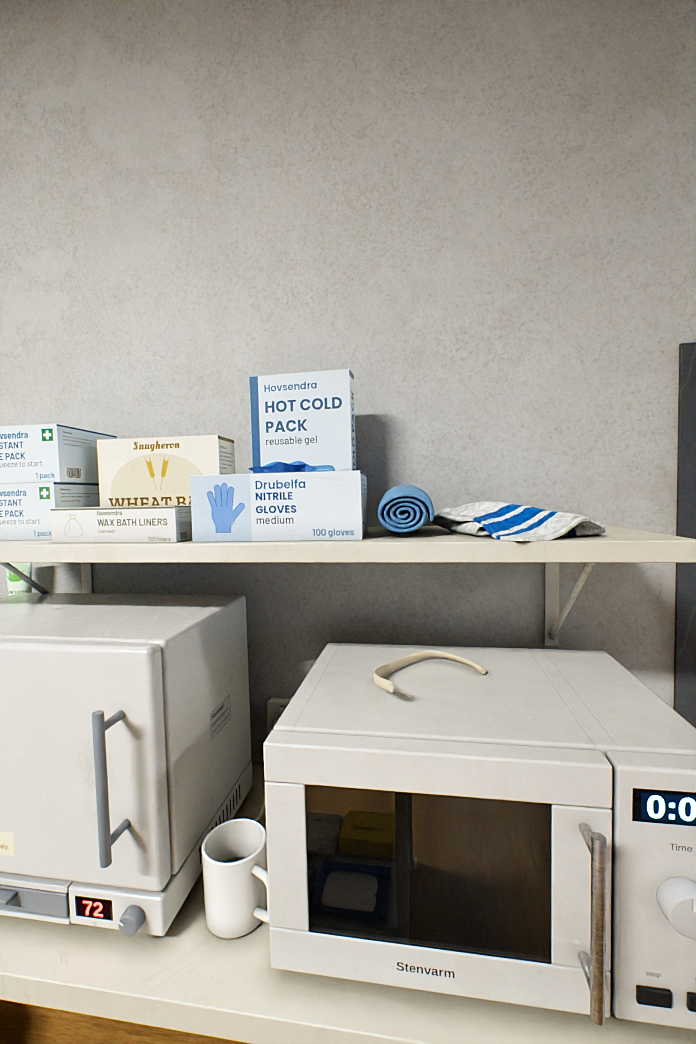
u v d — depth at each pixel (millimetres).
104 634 583
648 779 430
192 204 886
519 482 819
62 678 542
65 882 565
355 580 877
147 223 902
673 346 768
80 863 553
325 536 603
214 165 875
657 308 768
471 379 822
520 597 830
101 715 491
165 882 545
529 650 753
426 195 817
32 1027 845
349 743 485
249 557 592
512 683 623
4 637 588
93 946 549
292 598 899
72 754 546
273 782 492
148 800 533
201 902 605
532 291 798
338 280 850
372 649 774
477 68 791
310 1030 462
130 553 618
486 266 807
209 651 665
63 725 546
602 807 438
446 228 814
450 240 814
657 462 782
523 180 790
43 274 945
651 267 766
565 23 766
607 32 757
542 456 811
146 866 539
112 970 520
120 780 538
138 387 925
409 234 825
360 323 848
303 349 868
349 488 596
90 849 550
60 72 913
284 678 911
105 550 624
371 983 500
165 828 547
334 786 480
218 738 690
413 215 822
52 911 564
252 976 510
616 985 446
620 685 609
